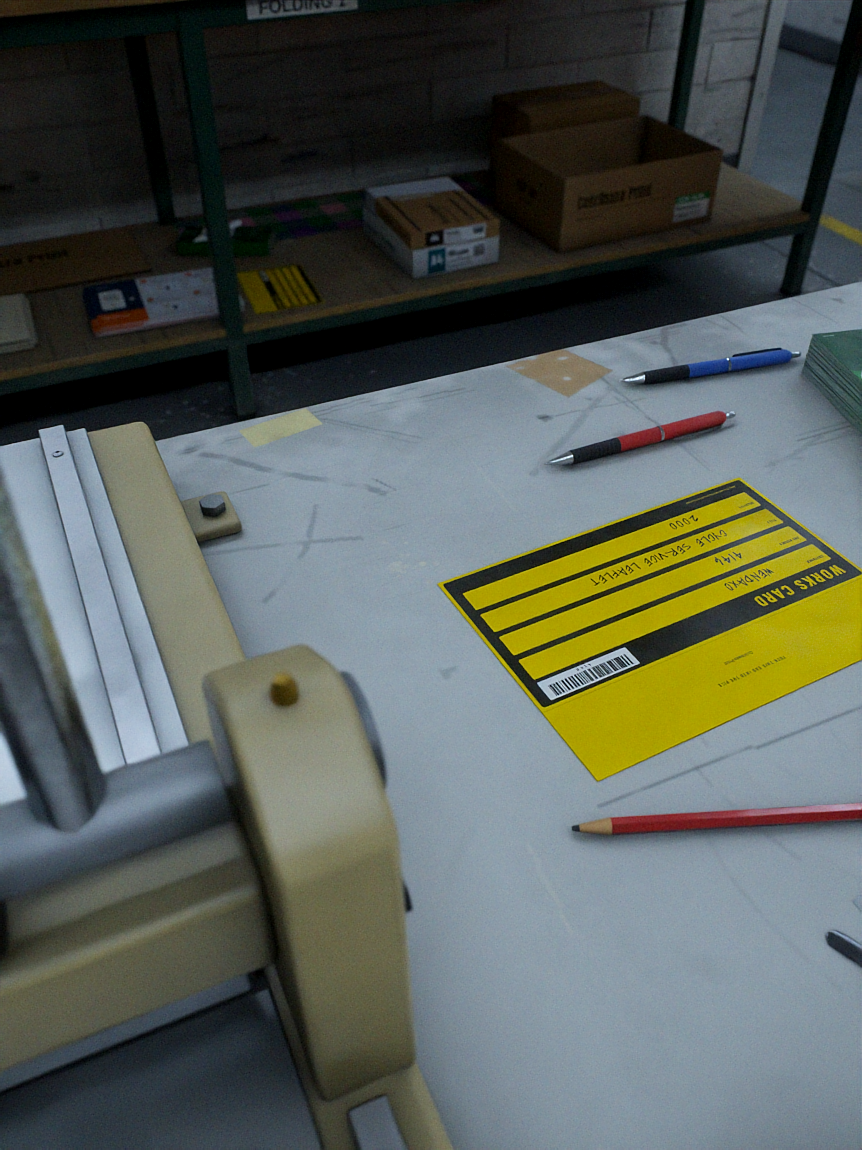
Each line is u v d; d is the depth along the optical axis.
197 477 0.601
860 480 0.596
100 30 1.595
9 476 0.523
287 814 0.228
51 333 1.986
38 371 1.895
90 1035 0.261
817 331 0.741
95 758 0.229
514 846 0.403
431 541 0.553
